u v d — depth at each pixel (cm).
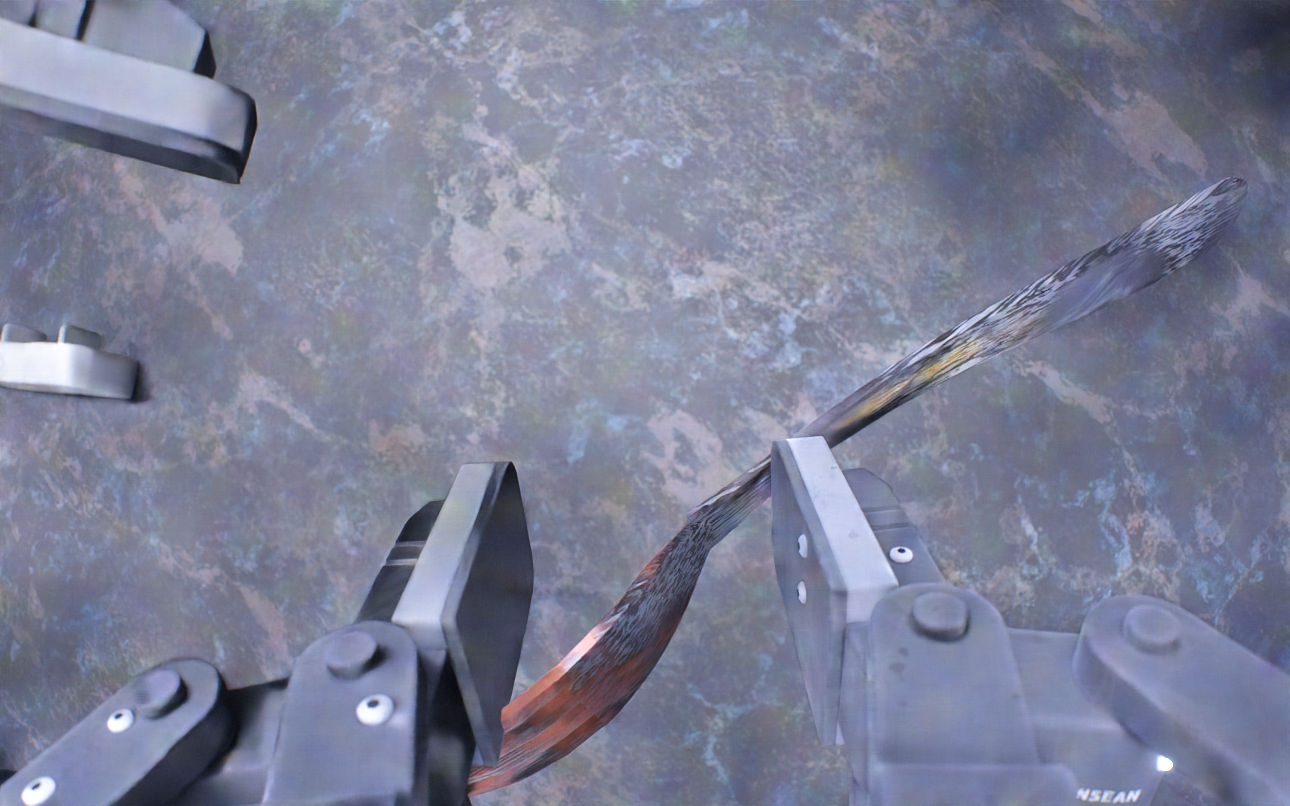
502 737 8.1
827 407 31.2
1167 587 28.7
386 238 34.1
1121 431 29.8
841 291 31.8
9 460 35.1
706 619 30.6
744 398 31.6
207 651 32.5
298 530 32.8
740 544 30.9
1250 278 29.9
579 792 30.2
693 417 31.7
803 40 33.4
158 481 33.8
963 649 5.6
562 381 32.4
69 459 34.6
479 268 33.5
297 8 36.6
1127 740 5.1
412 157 34.5
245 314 34.4
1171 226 11.1
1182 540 28.9
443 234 33.9
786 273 32.1
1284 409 29.0
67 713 32.9
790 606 9.4
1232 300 29.9
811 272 32.0
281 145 35.5
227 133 5.7
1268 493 28.6
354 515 32.6
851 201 32.2
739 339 31.9
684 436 31.7
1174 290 30.3
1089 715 5.3
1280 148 30.5
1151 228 11.0
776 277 32.1
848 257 31.9
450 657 7.1
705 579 30.8
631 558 31.2
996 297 31.1
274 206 35.0
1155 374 29.9
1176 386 29.7
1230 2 31.7
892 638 5.9
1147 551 29.0
